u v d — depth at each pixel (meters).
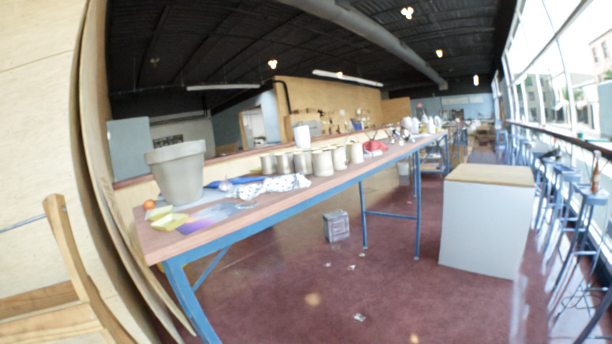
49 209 0.272
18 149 0.286
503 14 2.950
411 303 1.311
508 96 5.489
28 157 0.343
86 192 0.747
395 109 11.332
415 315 1.186
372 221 2.838
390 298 1.422
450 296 1.243
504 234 1.164
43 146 0.418
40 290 0.226
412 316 1.186
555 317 0.503
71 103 0.558
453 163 4.837
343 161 0.951
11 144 0.245
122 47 3.336
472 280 1.308
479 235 1.339
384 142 1.922
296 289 1.720
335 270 1.924
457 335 0.886
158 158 0.617
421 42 6.814
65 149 0.526
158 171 0.640
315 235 2.704
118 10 2.047
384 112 11.815
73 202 0.563
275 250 2.447
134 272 0.894
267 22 4.748
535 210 1.851
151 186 2.267
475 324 0.900
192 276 1.973
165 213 0.571
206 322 0.448
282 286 1.779
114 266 0.889
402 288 1.497
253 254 2.398
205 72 7.408
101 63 1.712
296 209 0.677
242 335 1.218
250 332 1.250
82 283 0.307
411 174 4.870
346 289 1.633
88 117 0.765
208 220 0.529
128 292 0.947
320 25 5.331
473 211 1.364
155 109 7.991
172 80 7.077
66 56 0.434
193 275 1.992
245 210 0.582
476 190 1.324
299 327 1.285
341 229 2.463
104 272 0.650
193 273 2.031
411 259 1.846
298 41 6.390
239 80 9.732
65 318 0.208
